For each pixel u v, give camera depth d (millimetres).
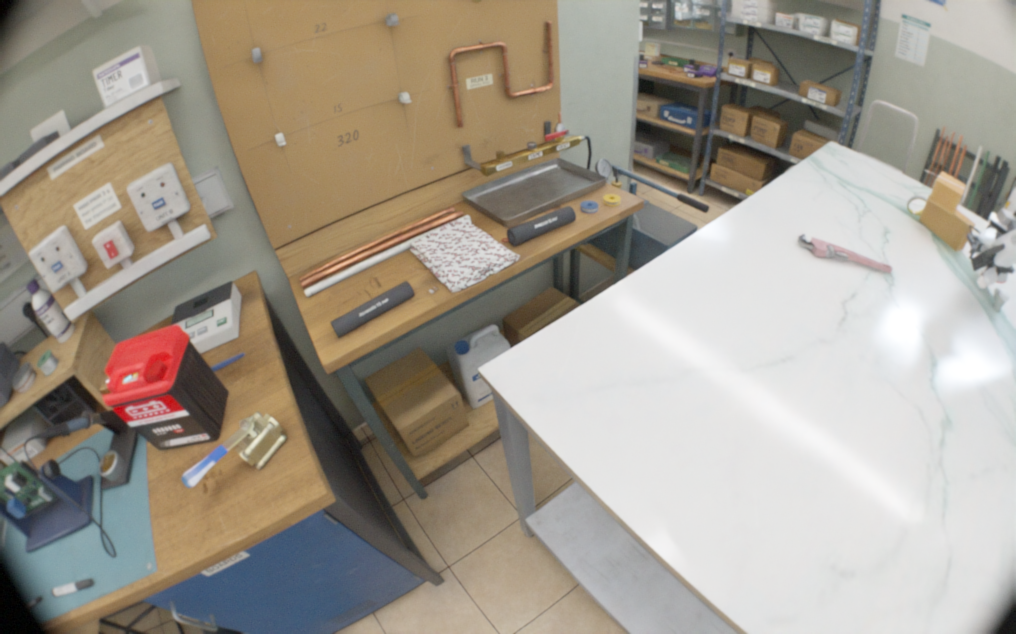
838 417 465
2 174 261
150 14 453
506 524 1190
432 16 835
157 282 731
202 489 449
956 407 415
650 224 1524
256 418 506
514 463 753
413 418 1104
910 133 1658
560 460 488
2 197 267
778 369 549
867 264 719
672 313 666
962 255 736
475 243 979
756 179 2416
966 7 920
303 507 451
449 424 1221
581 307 693
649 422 509
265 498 451
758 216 904
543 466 1351
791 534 357
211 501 436
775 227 863
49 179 332
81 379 461
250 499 447
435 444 1224
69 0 299
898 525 317
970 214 933
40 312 425
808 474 411
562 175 1294
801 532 355
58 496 324
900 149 1766
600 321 664
